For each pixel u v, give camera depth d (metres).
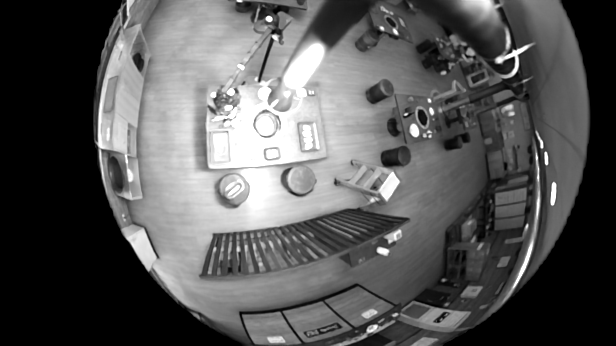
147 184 1.221
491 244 3.713
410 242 3.042
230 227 1.729
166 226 1.199
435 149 4.213
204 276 0.621
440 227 3.633
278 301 1.563
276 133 1.727
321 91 2.988
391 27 3.415
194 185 1.653
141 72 1.348
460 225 3.661
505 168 5.508
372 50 3.984
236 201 1.550
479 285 2.092
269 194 2.138
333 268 2.182
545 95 0.666
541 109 1.079
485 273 2.369
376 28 3.109
